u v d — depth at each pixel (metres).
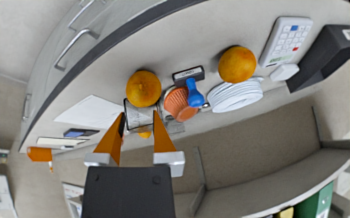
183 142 0.666
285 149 0.465
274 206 0.229
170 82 0.283
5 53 0.445
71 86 0.195
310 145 0.403
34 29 0.528
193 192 0.586
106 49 0.150
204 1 0.111
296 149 0.438
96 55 0.157
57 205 0.947
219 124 0.600
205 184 0.572
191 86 0.243
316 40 0.154
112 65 0.184
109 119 0.420
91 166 0.087
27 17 0.383
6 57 0.489
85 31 0.169
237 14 0.129
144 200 0.073
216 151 0.597
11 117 0.731
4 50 0.410
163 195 0.076
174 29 0.147
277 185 0.332
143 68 0.213
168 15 0.125
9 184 0.450
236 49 0.177
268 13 0.121
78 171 0.980
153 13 0.130
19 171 0.661
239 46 0.183
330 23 0.088
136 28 0.134
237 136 0.572
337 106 0.333
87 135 0.566
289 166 0.424
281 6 0.103
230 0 0.108
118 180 0.082
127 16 0.173
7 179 0.435
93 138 0.685
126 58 0.178
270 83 0.427
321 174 0.202
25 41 0.552
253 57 0.170
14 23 0.315
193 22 0.140
